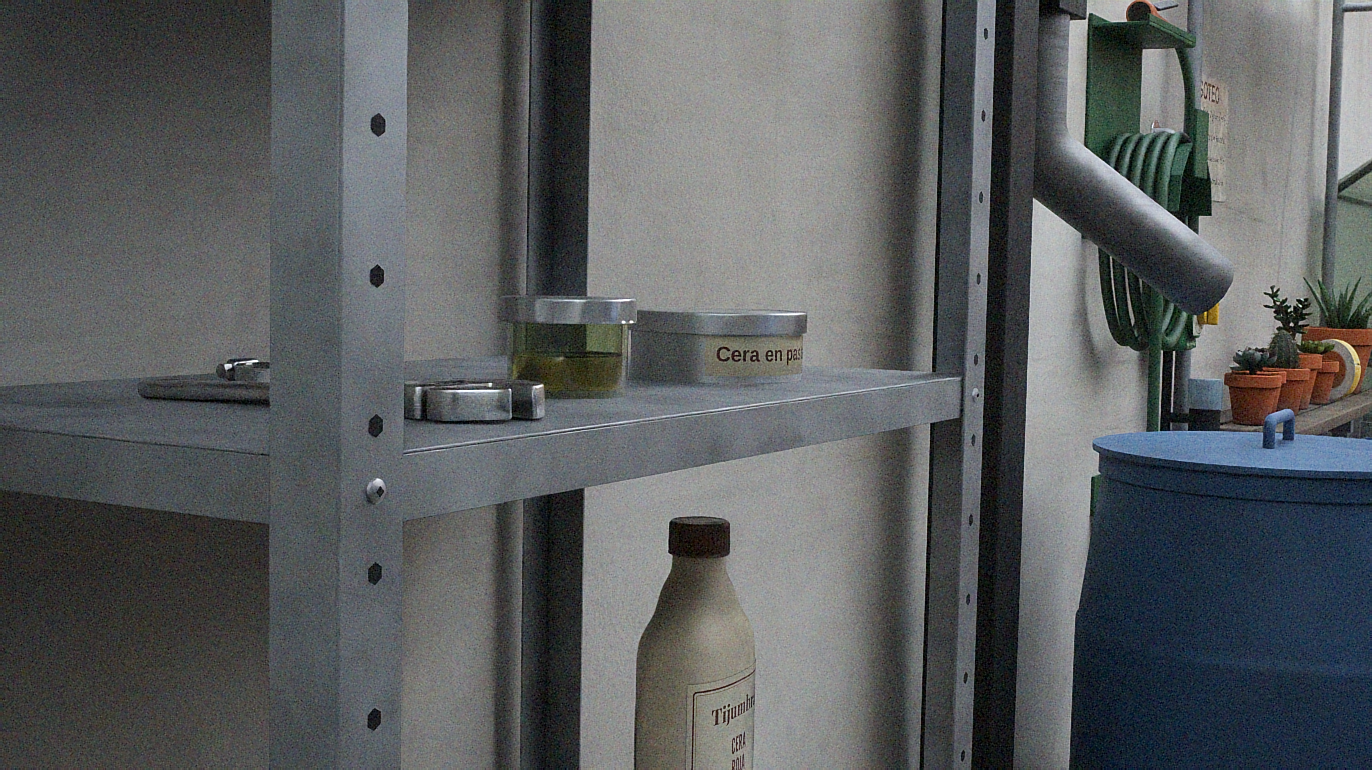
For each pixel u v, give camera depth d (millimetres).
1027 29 1786
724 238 1492
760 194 1546
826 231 1668
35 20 859
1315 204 3900
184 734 972
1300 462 1897
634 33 1348
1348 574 1856
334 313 559
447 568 1176
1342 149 4178
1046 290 2258
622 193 1345
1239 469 1874
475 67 1174
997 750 1821
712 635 1010
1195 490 1913
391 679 589
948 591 1097
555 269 1236
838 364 1708
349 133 556
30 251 864
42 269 871
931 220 1900
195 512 600
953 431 1090
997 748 1821
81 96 886
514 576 1245
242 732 1013
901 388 972
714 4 1455
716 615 1019
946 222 1085
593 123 1304
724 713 1016
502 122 1204
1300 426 2794
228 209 981
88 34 888
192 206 957
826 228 1668
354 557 569
